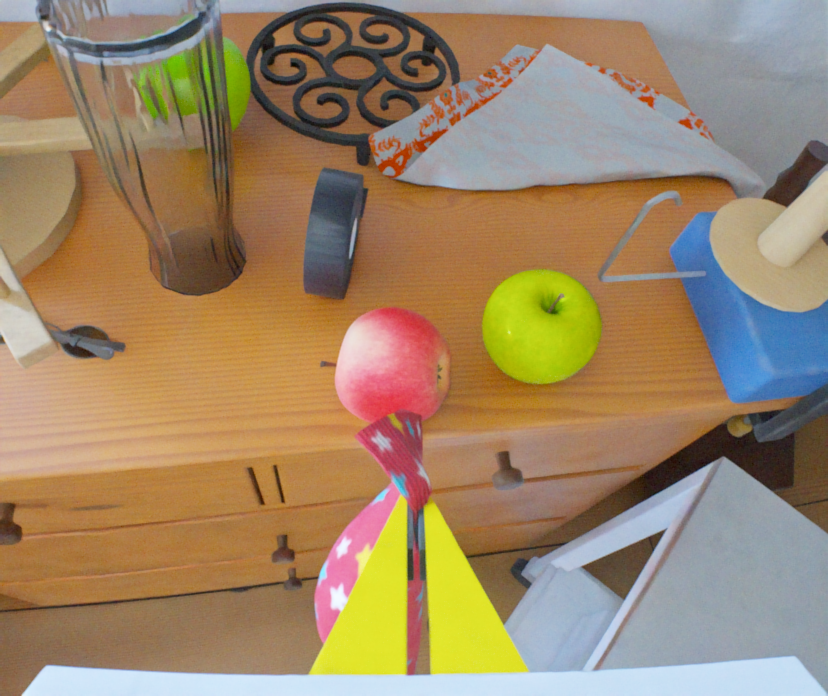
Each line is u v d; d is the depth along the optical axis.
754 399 0.434
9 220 0.416
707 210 0.527
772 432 0.482
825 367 0.406
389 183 0.498
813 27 0.687
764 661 0.103
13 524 0.452
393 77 0.515
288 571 0.905
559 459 0.581
